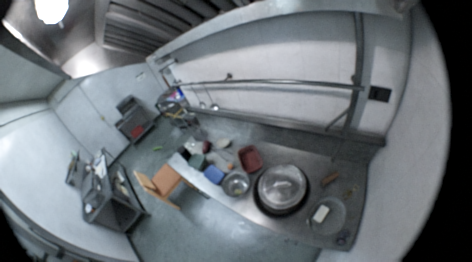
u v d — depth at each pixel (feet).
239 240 3.577
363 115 1.533
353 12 0.699
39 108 3.599
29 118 2.216
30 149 1.685
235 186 3.154
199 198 5.662
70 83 6.911
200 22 1.781
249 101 3.345
